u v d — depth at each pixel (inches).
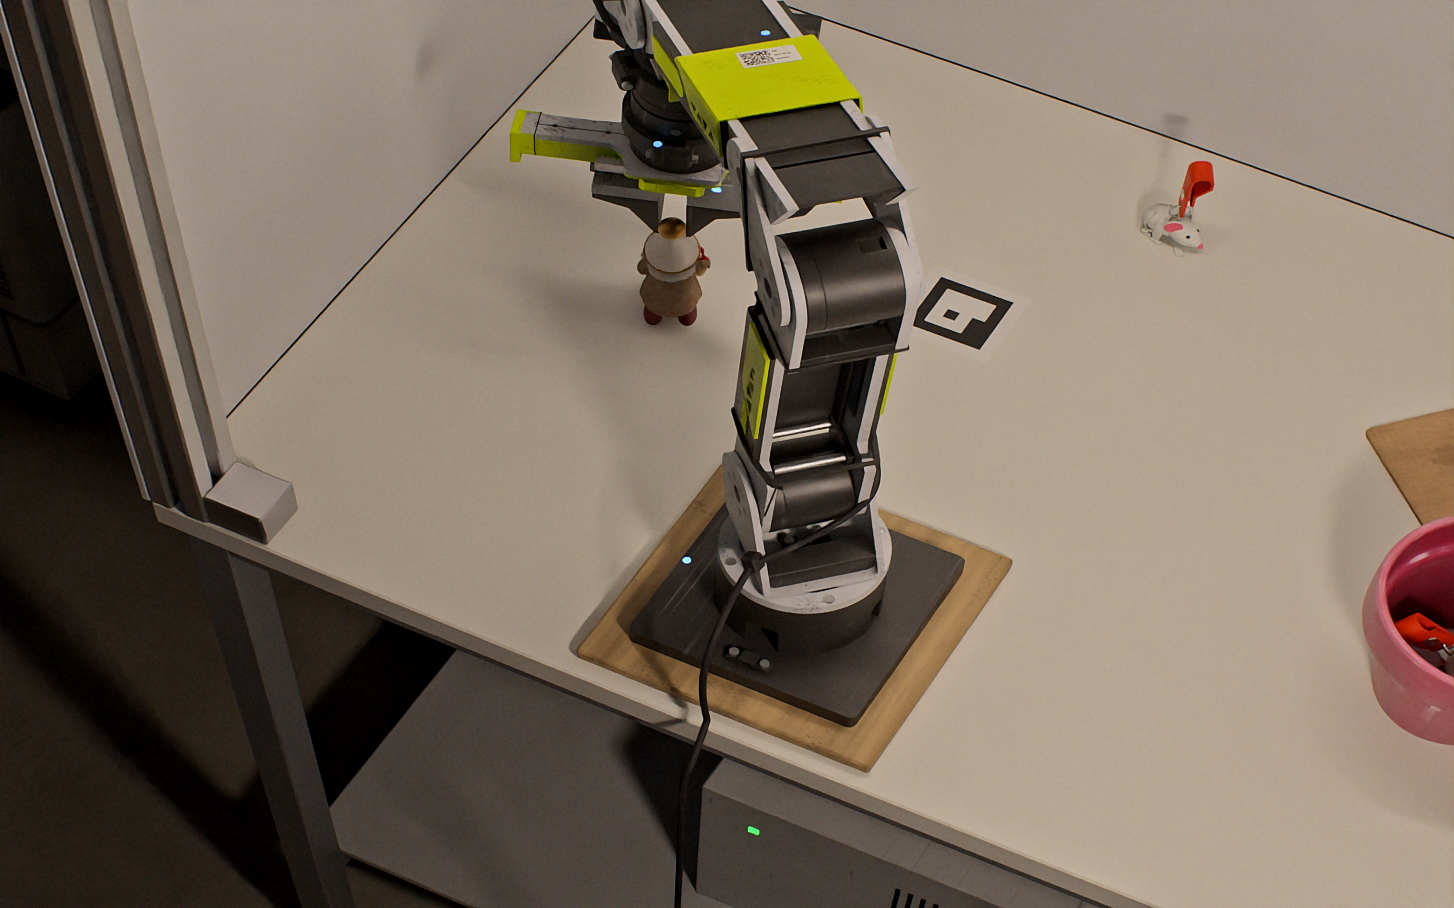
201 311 68.35
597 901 93.70
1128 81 77.71
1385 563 65.24
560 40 79.88
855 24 80.89
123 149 57.21
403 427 72.78
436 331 74.56
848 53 80.53
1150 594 70.31
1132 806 66.88
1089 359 74.45
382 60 70.10
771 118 56.21
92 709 107.31
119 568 110.98
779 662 67.82
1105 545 71.12
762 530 64.77
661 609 68.61
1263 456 72.78
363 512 71.26
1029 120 79.22
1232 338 74.95
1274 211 77.51
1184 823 66.64
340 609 110.12
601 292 75.41
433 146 75.78
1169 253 76.57
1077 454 72.70
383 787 95.99
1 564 110.96
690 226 69.63
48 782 105.45
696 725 68.01
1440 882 65.81
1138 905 65.70
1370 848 66.31
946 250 76.46
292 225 70.45
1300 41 73.21
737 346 74.47
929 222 77.01
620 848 94.85
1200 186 74.64
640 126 65.43
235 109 64.44
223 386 71.73
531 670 69.60
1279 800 67.03
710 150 65.51
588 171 77.81
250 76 64.25
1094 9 75.78
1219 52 75.01
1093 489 72.09
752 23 59.47
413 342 74.34
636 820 95.47
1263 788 67.21
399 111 72.63
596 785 96.21
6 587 110.36
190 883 103.19
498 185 77.47
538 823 95.33
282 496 69.89
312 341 74.30
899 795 66.95
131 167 58.71
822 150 55.09
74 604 109.98
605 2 63.64
